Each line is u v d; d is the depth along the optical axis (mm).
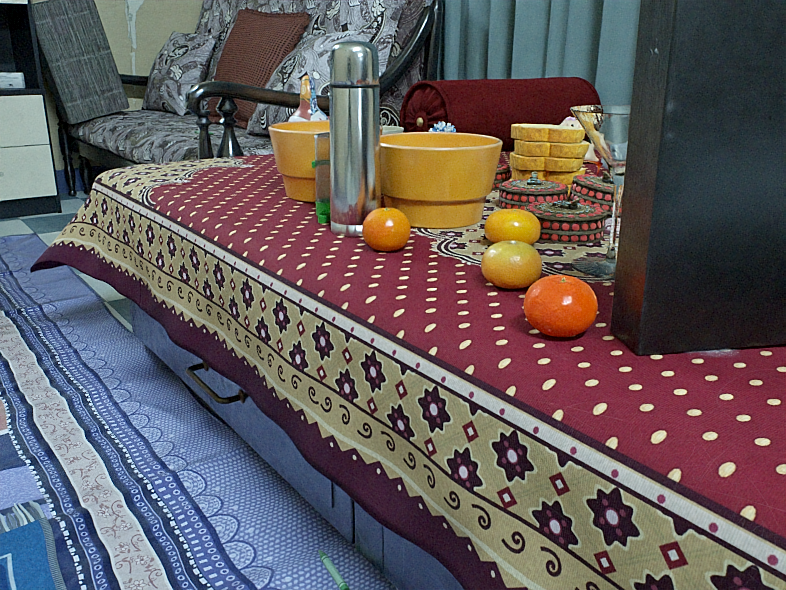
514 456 568
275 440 1089
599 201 1072
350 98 911
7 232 2681
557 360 592
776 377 562
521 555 573
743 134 545
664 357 598
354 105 914
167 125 2705
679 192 554
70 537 1018
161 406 1391
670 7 514
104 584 930
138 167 1505
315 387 814
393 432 707
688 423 494
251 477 1167
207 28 3258
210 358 1093
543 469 545
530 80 1783
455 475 624
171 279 1172
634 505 481
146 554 989
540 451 544
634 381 556
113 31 3343
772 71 532
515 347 617
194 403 1403
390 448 720
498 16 2161
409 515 704
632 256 595
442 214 1002
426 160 961
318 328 793
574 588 537
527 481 561
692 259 574
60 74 2904
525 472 561
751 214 568
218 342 1070
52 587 920
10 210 2893
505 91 1687
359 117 919
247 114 2544
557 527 545
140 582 937
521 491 568
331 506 975
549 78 1838
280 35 2541
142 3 3382
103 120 2966
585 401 535
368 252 898
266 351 912
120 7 3332
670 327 592
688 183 552
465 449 613
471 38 2284
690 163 547
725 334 602
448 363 633
